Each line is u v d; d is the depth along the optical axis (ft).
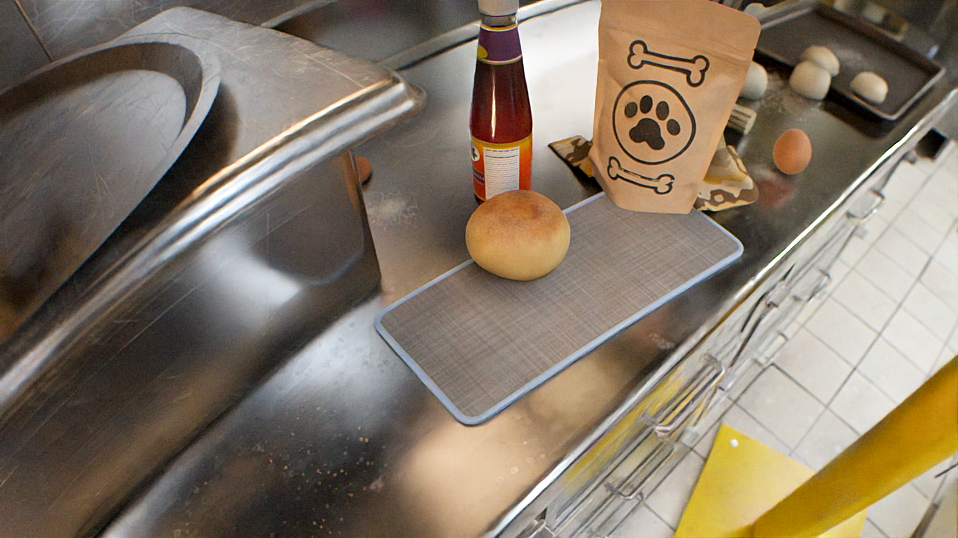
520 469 1.300
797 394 4.752
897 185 5.897
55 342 0.700
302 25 1.499
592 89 1.833
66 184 0.774
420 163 1.669
